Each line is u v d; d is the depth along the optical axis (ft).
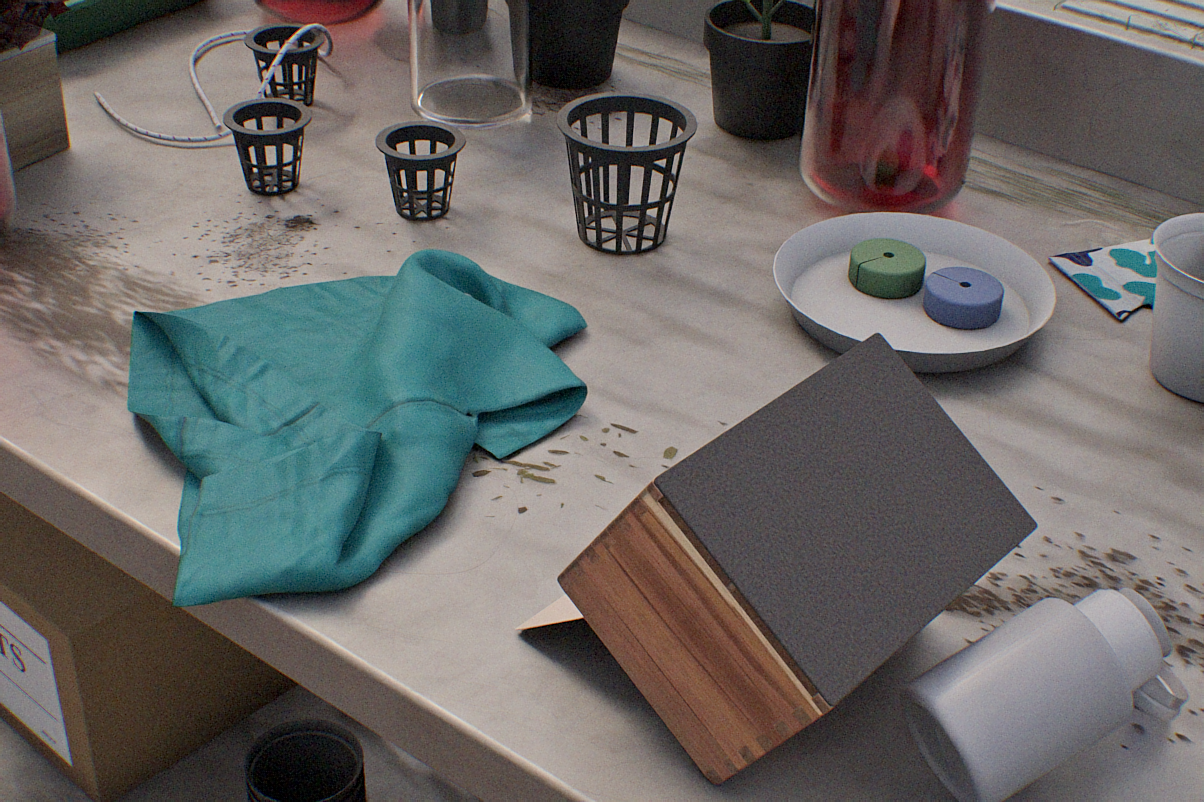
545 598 2.666
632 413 3.097
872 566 2.252
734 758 2.284
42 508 2.964
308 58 4.050
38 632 4.659
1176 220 3.224
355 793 4.429
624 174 3.445
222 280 3.440
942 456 2.412
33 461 2.919
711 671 2.242
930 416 2.442
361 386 2.979
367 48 4.453
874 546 2.272
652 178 3.883
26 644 4.757
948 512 2.362
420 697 2.477
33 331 3.251
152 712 4.885
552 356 3.119
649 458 2.984
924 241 3.623
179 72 4.288
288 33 4.141
